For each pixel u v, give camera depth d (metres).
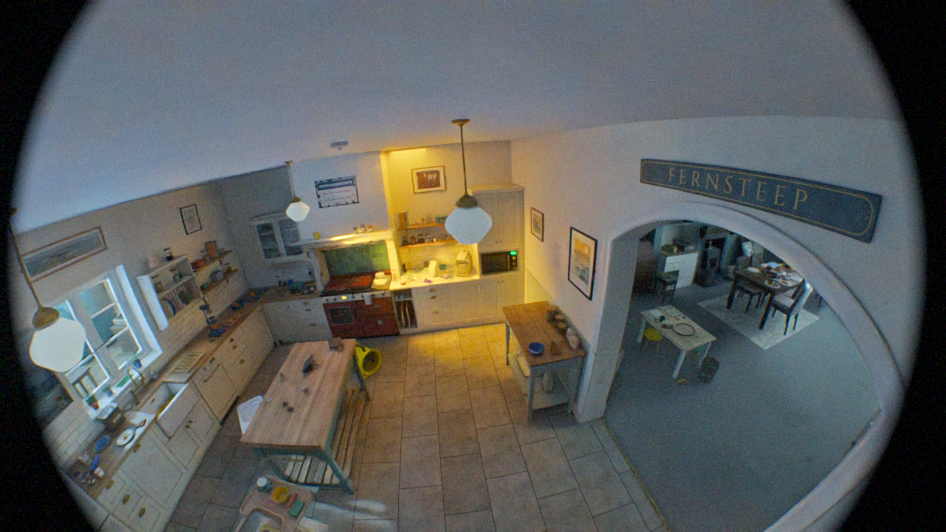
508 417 2.926
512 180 4.494
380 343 4.397
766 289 3.310
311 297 4.082
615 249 2.018
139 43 0.149
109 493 0.944
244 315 3.564
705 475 1.793
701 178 1.091
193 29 0.176
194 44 0.202
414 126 1.507
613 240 1.977
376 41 0.343
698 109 0.848
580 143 2.245
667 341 3.723
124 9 0.100
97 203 1.184
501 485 2.168
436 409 3.109
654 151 1.411
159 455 1.589
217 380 2.730
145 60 0.181
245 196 3.981
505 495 2.070
